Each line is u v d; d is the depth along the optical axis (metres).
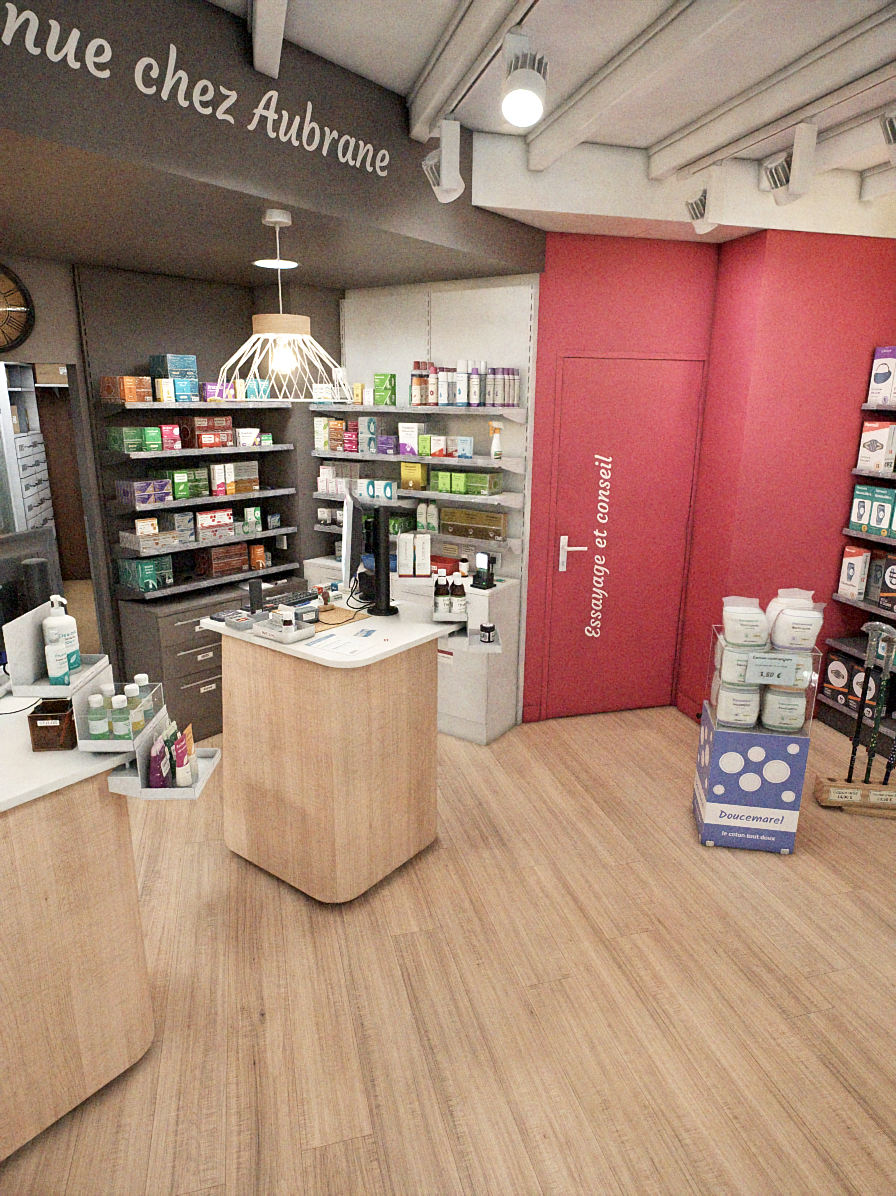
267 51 2.139
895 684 4.230
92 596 7.012
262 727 2.758
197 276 3.965
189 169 2.148
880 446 3.895
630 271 3.851
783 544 4.089
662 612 4.448
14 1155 1.873
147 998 2.124
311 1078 2.092
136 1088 2.057
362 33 2.288
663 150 3.224
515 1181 1.823
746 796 3.105
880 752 4.025
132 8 1.948
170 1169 1.843
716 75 2.561
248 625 2.720
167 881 2.930
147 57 2.000
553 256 3.728
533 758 3.955
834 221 3.651
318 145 2.497
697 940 2.639
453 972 2.481
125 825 1.966
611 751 4.041
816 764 3.919
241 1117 1.977
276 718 2.694
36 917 1.788
